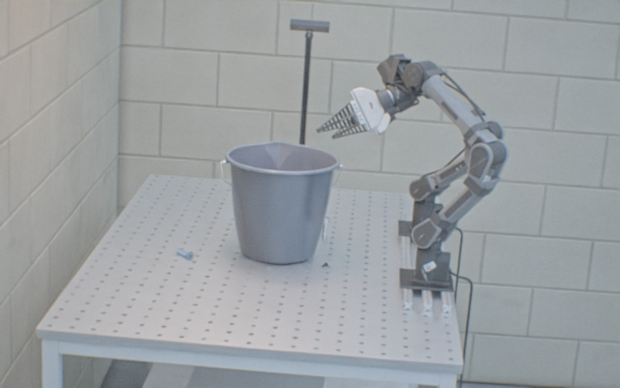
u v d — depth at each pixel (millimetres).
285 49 4222
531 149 4297
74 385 3856
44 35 3140
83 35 3608
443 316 2877
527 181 4332
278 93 4268
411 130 4291
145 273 3030
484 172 2823
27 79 2993
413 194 3408
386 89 2998
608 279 4430
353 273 3132
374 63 4228
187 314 2785
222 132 4316
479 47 4197
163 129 4319
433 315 2880
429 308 2901
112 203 4303
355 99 2970
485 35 4184
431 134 4293
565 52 4192
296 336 2702
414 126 4287
